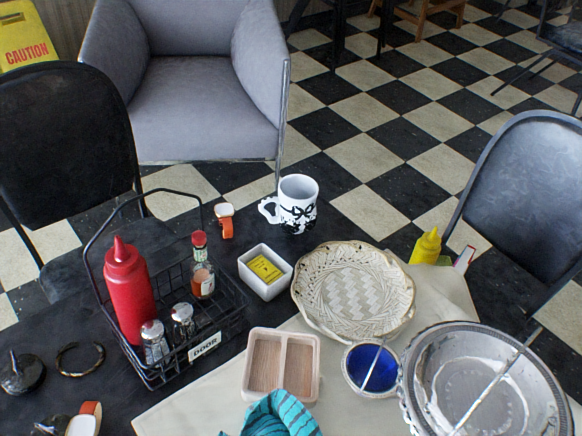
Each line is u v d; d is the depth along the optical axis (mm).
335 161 2391
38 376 723
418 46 3407
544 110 1146
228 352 798
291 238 991
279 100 1706
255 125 1795
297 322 849
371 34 3487
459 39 3549
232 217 1021
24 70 1058
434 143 2571
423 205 2210
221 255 944
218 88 1859
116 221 1985
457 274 1052
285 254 959
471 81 3100
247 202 2129
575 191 1116
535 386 718
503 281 1924
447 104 2870
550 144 1137
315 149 2447
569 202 1131
